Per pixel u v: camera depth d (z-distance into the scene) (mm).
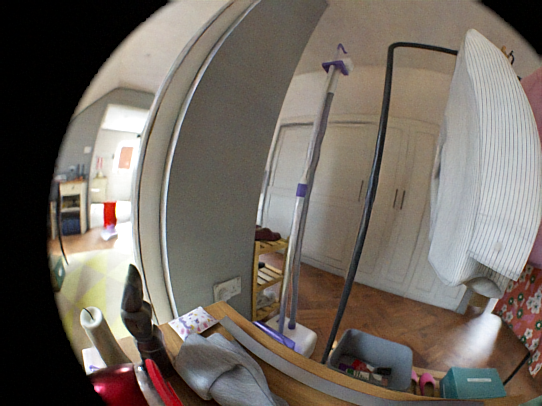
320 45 914
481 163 175
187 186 387
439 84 945
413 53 749
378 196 1707
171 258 380
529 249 105
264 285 870
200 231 469
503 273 130
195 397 104
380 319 1244
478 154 209
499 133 131
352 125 1738
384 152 1627
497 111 123
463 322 1192
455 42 407
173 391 66
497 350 684
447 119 483
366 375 514
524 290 296
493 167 153
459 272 242
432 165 1424
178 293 410
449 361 728
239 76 373
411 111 1363
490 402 87
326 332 1015
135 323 86
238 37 260
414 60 831
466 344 868
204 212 468
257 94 478
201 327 227
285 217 2272
